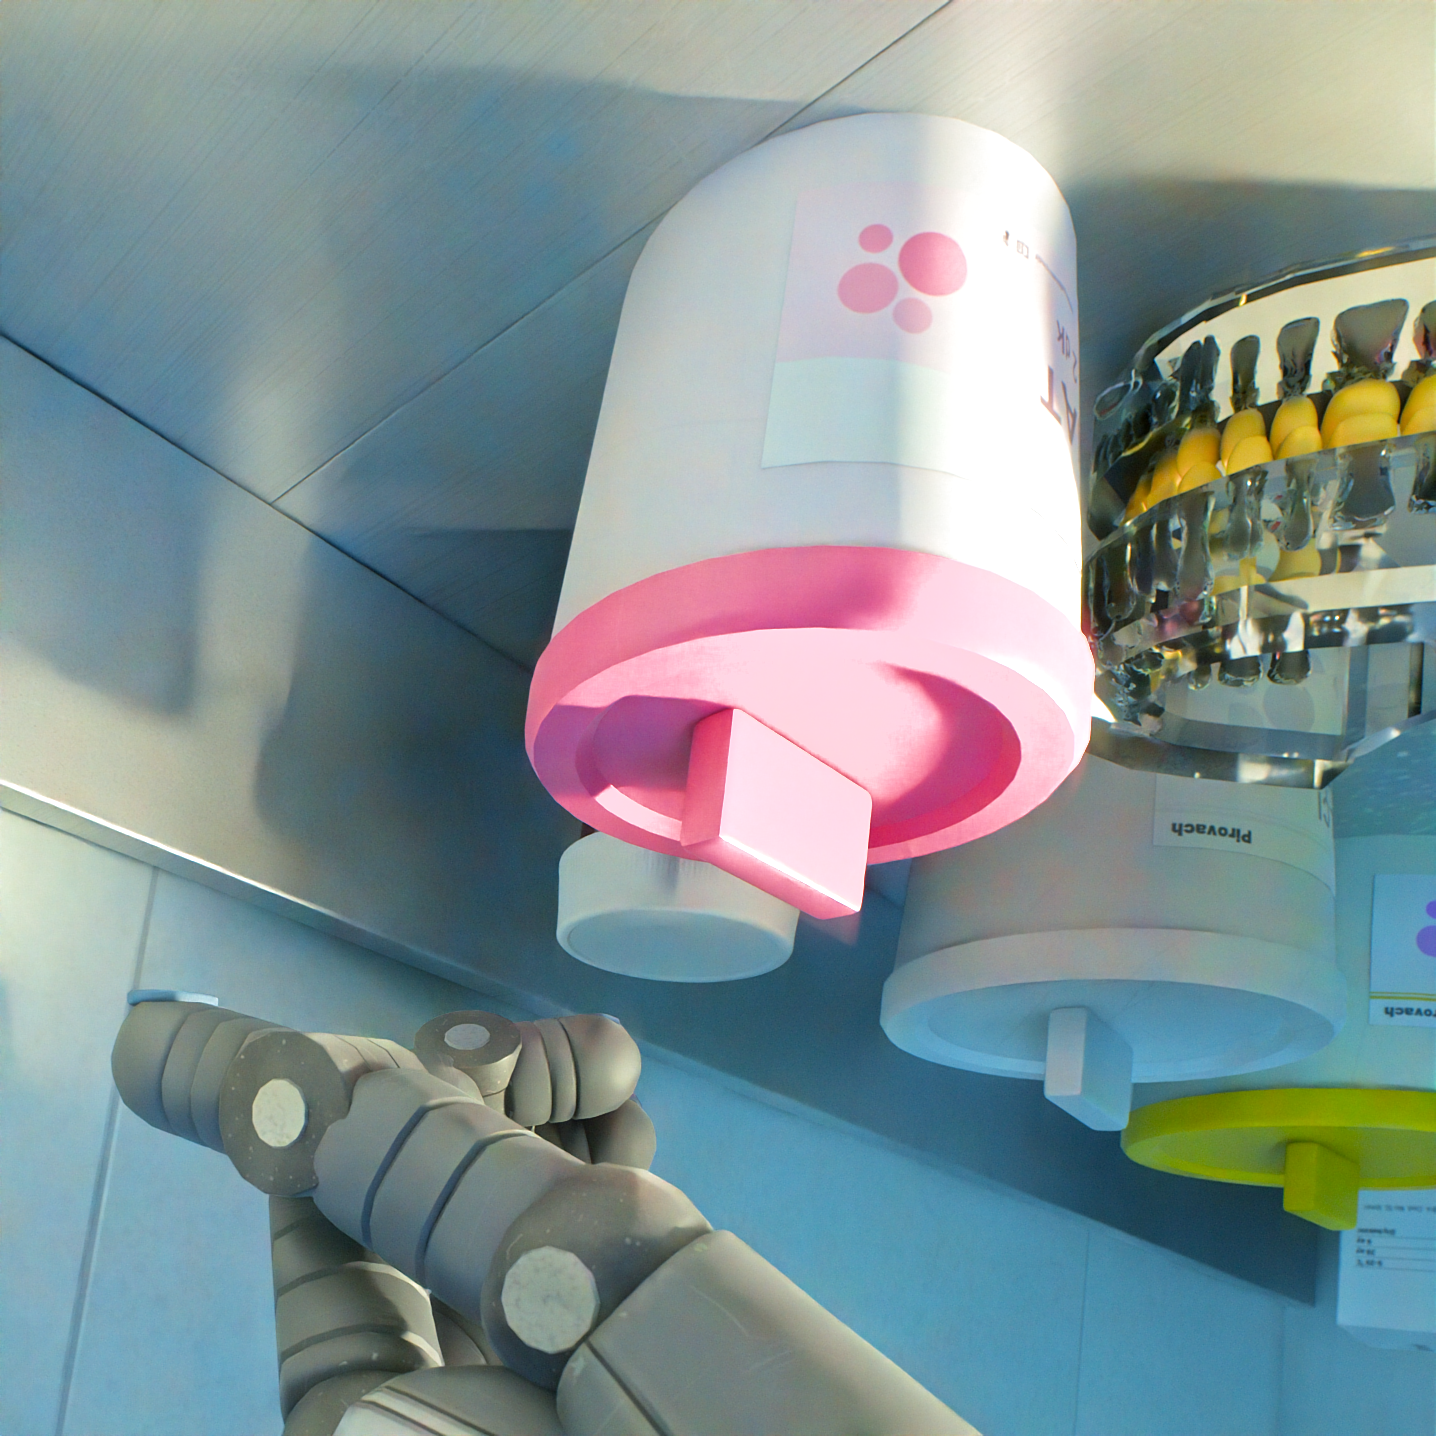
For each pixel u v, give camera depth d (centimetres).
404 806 35.1
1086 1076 32.3
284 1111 17.4
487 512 31.3
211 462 31.0
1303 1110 40.1
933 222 19.7
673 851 27.3
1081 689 19.7
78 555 28.8
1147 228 21.4
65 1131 30.5
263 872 32.0
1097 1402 69.8
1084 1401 68.7
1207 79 19.0
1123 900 29.8
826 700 21.0
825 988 48.8
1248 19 18.1
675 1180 45.7
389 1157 16.5
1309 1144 43.2
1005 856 31.8
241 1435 33.7
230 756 31.4
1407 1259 59.1
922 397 19.0
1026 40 18.8
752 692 21.1
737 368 20.0
